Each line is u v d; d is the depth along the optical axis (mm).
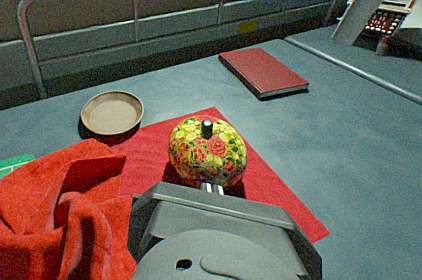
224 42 1076
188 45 969
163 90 679
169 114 596
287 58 811
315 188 428
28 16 710
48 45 747
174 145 421
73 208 326
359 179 440
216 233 107
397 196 412
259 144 512
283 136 529
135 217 171
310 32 980
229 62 753
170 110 608
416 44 809
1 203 372
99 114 596
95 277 292
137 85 702
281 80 665
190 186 436
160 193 173
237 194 421
